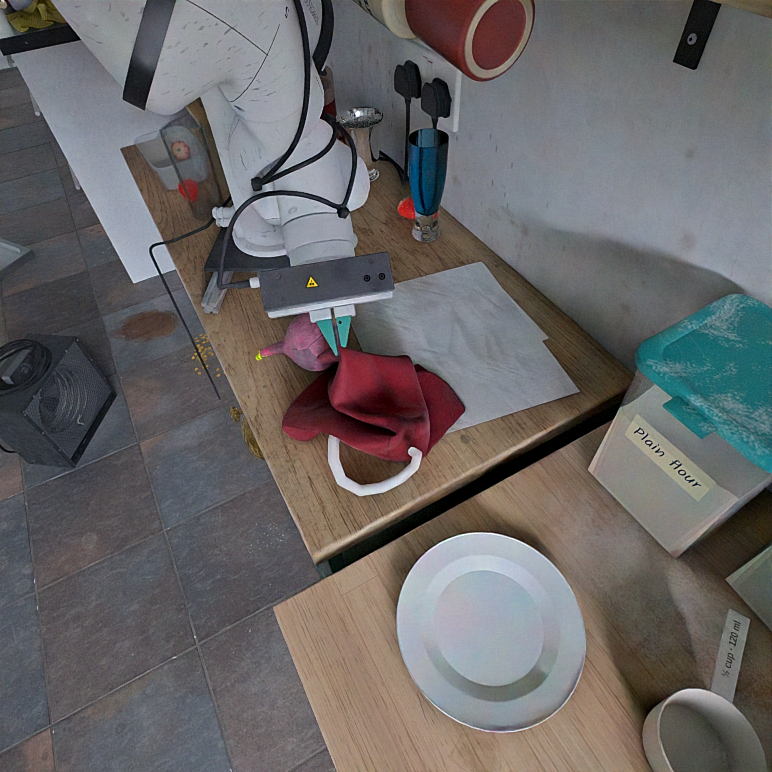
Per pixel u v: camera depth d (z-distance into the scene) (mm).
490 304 730
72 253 2371
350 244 549
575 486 550
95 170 1855
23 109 3391
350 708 432
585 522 525
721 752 402
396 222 867
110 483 1607
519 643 453
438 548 499
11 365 1489
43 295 2192
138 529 1508
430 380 629
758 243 451
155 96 375
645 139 506
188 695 1236
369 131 871
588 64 529
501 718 412
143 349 1967
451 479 562
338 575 501
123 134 1822
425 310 728
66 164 2902
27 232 2493
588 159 578
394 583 494
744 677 434
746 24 394
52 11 1641
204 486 1588
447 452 583
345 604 484
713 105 438
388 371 600
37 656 1304
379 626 471
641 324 606
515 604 473
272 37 384
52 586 1413
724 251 481
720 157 450
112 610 1367
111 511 1547
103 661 1290
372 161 920
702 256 503
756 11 183
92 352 1968
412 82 781
